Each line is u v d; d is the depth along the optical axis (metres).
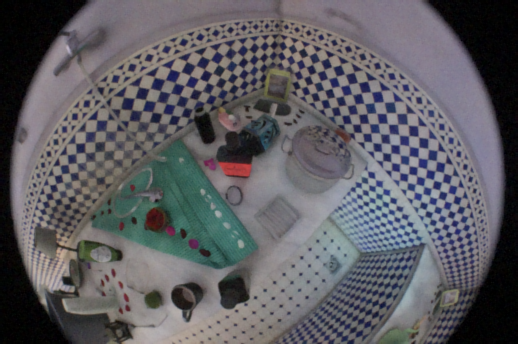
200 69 0.517
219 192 0.620
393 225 0.724
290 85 0.807
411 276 0.440
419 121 0.336
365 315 0.513
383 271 0.724
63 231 0.332
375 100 0.469
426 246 0.482
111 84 0.286
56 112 0.142
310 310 0.996
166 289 0.437
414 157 0.436
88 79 0.187
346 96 0.579
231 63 0.588
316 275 1.143
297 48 0.578
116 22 0.127
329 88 0.624
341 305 0.787
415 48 0.166
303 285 1.107
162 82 0.446
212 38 0.423
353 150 0.739
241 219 0.576
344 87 0.554
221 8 0.339
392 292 0.489
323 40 0.447
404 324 0.285
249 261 0.510
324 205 0.605
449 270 0.277
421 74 0.221
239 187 0.632
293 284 1.114
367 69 0.402
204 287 0.459
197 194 0.600
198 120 0.578
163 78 0.436
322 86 0.648
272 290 1.093
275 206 0.601
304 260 1.207
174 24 0.301
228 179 0.646
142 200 0.559
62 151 0.231
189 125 0.721
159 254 0.497
